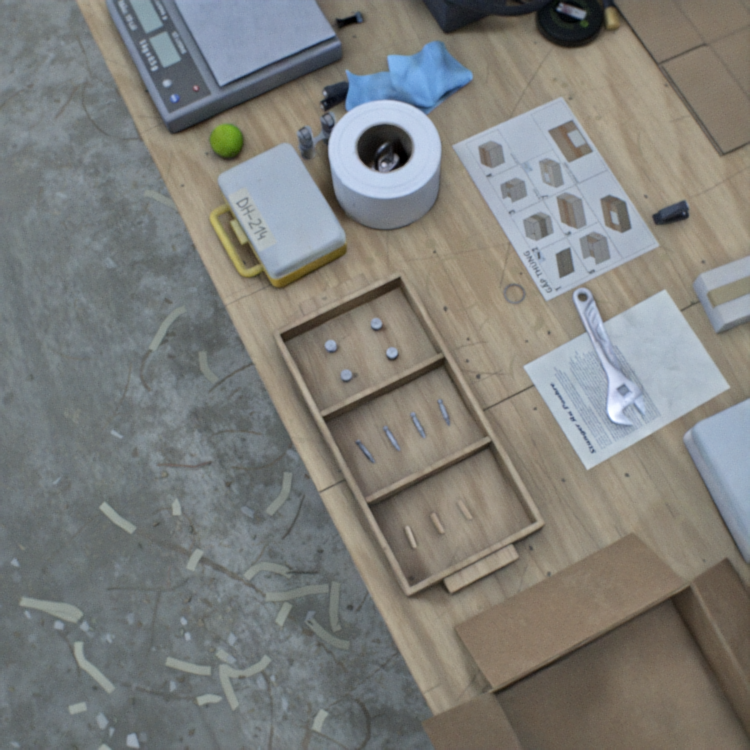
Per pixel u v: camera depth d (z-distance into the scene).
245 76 1.529
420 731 2.072
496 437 1.372
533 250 1.492
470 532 1.379
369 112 1.443
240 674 2.112
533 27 1.599
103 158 2.451
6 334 2.333
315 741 2.072
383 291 1.463
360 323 1.464
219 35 1.537
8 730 2.089
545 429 1.420
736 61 1.566
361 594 2.152
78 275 2.368
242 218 1.453
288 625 2.138
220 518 2.204
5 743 2.082
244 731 2.080
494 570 1.330
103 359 2.310
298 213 1.453
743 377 1.432
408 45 1.594
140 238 2.389
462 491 1.394
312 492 2.215
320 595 2.154
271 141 1.553
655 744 1.292
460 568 1.327
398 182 1.411
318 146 1.549
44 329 2.334
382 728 2.076
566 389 1.434
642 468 1.401
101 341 2.322
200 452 2.245
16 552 2.194
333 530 2.191
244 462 2.237
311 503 2.208
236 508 2.209
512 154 1.536
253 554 2.181
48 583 2.174
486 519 1.383
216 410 2.270
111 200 2.419
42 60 2.536
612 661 1.323
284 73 1.545
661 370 1.437
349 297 1.432
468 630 1.320
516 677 1.219
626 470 1.401
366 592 2.153
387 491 1.361
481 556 1.330
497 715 1.207
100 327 2.331
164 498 2.219
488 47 1.590
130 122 2.476
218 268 1.498
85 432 2.264
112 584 2.171
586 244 1.493
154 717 2.092
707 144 1.534
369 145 1.484
